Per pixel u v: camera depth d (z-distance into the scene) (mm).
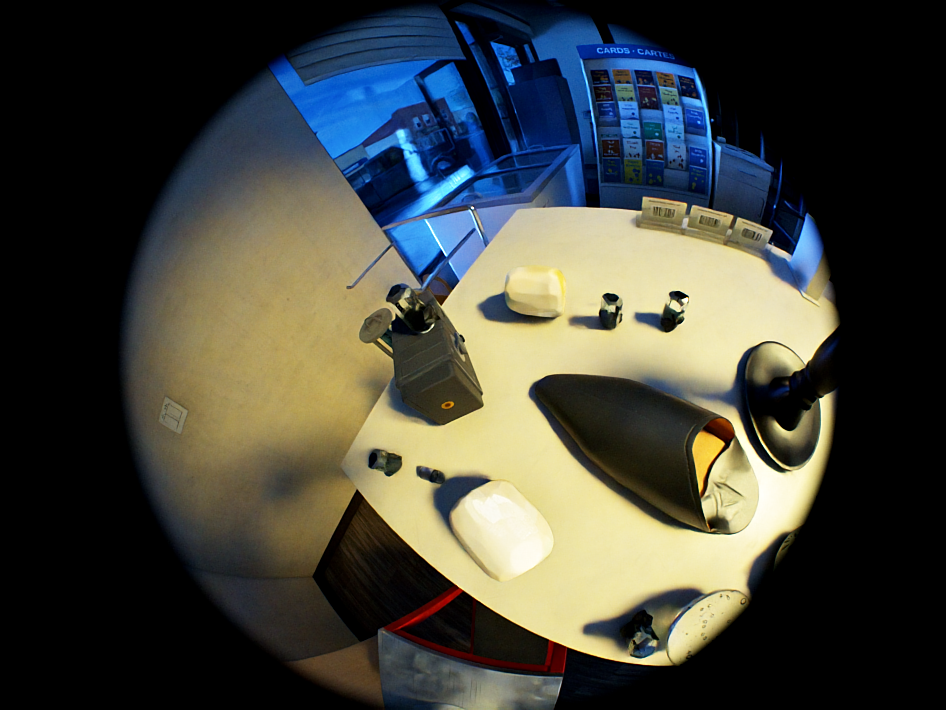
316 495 927
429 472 223
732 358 163
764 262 177
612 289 277
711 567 79
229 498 515
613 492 163
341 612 727
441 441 255
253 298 563
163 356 285
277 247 582
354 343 988
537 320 298
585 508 165
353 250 849
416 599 778
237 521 529
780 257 157
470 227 959
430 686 132
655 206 283
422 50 520
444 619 683
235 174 328
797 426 81
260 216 483
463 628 635
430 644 220
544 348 271
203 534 340
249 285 537
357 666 277
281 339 695
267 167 415
